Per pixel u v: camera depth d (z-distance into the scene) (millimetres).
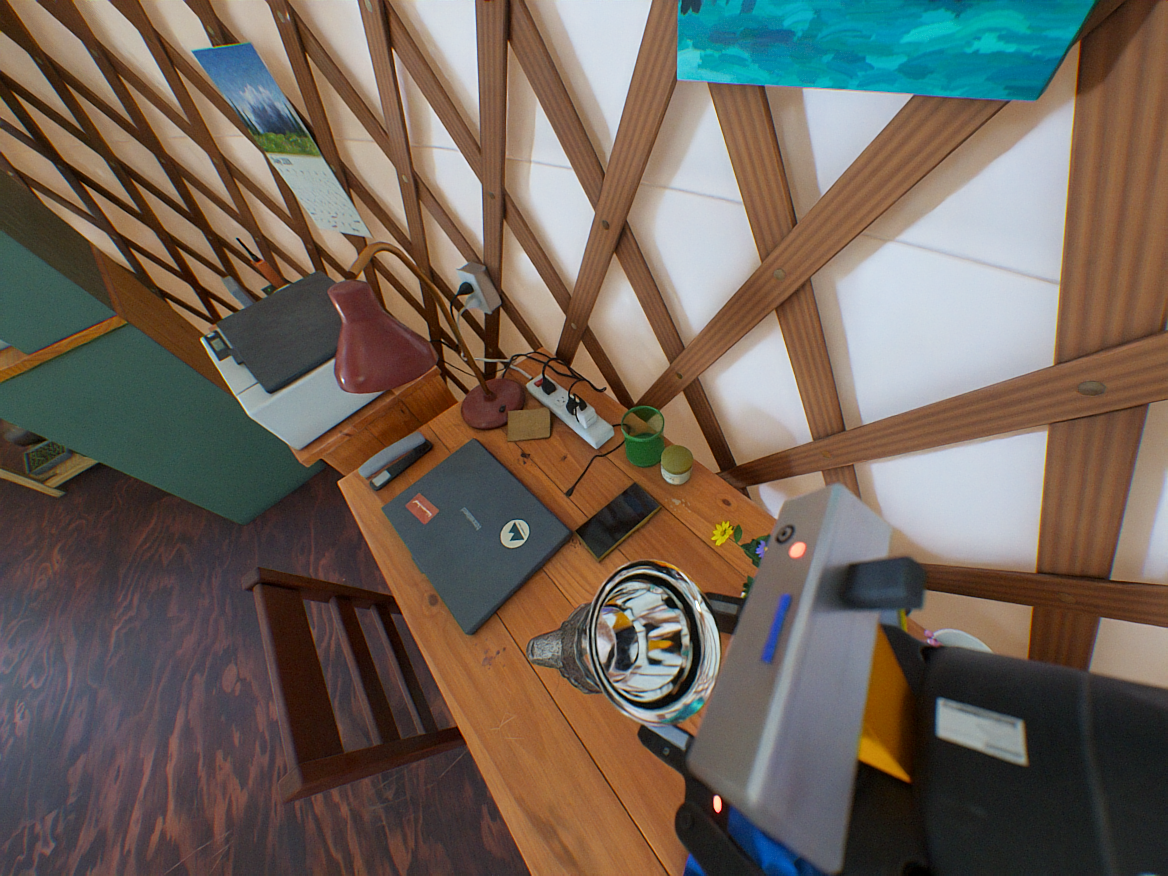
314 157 995
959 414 422
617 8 438
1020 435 423
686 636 214
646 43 407
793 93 382
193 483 1521
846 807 80
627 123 481
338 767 503
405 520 729
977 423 414
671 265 633
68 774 1239
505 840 1020
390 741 609
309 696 552
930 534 602
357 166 1003
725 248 545
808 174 417
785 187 416
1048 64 237
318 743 513
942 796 94
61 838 1142
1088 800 79
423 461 842
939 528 582
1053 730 89
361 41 720
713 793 148
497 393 902
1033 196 312
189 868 1066
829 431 589
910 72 279
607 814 470
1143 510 380
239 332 884
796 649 91
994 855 85
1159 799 74
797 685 88
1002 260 349
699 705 181
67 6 971
